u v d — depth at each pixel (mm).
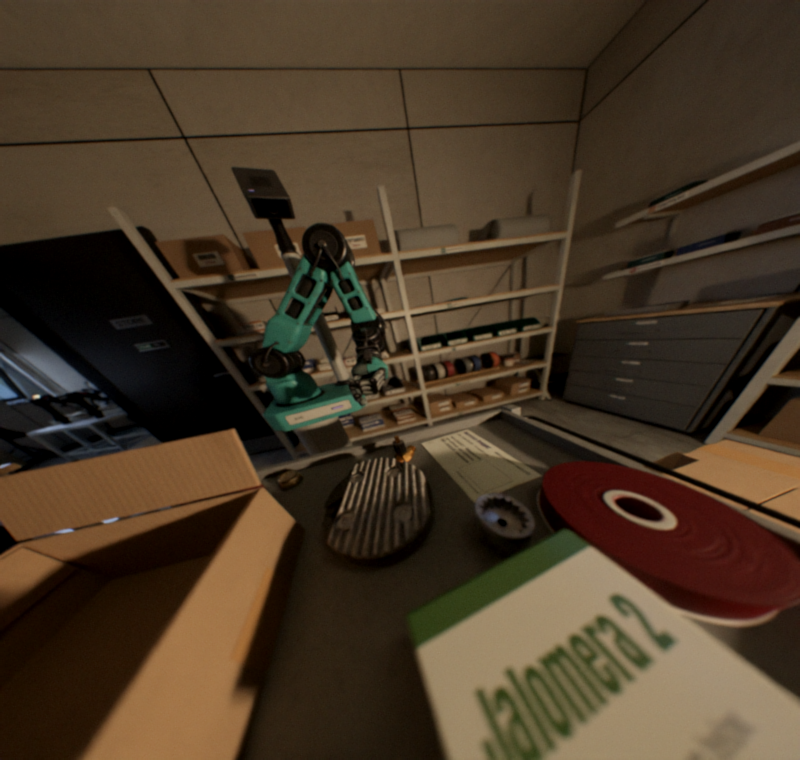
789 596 104
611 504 165
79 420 2359
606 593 101
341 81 1035
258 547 157
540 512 199
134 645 152
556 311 1436
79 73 873
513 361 1692
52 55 823
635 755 65
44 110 894
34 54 812
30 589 163
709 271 1073
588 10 970
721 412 1047
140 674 81
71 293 1090
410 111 1135
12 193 974
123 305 1148
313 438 651
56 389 3206
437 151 1235
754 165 751
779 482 373
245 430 1655
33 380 3042
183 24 805
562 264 1288
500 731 72
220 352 1095
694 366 972
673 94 992
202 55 894
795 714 66
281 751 103
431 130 1188
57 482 164
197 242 921
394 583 164
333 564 187
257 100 1005
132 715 75
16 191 974
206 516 187
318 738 105
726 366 894
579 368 1477
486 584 113
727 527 137
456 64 1083
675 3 912
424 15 894
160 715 82
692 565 122
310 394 592
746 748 63
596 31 1051
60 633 169
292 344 510
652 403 1166
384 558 169
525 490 227
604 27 1041
